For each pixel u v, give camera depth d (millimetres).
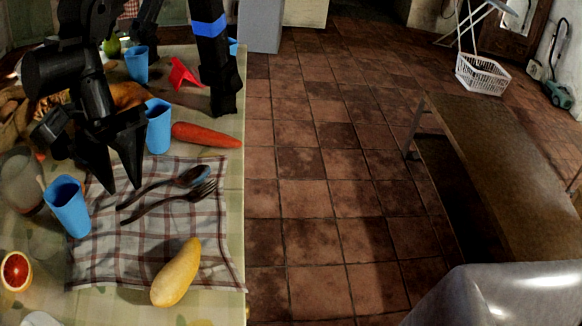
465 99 1734
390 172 1897
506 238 1040
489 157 1370
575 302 582
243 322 463
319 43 3082
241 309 477
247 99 2267
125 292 465
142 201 598
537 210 1156
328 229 1575
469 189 1623
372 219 1642
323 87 2481
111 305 444
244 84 918
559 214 1151
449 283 627
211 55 661
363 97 2446
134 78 851
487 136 1493
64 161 644
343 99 2398
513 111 2721
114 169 645
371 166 1916
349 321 1252
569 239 1049
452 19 3825
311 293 1332
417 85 2720
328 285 1366
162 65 969
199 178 646
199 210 600
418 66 3020
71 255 489
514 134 1556
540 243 1029
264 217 1589
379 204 1717
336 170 1862
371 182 1824
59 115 322
